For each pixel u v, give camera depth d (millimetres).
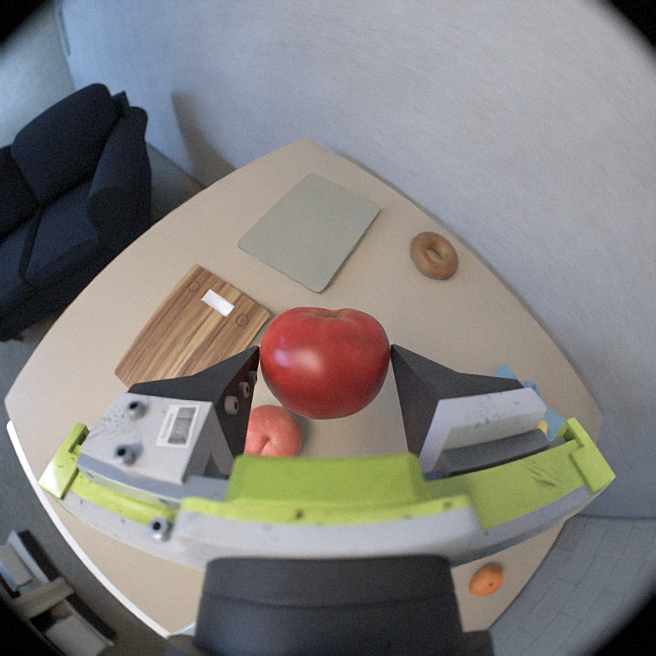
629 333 346
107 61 918
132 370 337
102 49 795
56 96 1967
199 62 633
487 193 472
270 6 339
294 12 341
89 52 910
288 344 114
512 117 308
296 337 114
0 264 615
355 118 547
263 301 426
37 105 1688
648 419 344
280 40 437
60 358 331
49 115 437
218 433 75
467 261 518
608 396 474
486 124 358
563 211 358
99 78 1245
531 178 370
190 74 714
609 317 384
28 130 402
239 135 881
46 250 689
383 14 271
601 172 239
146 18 455
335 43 387
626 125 136
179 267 426
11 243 663
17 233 687
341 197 504
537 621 437
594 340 451
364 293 454
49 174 629
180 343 364
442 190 552
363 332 119
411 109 440
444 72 324
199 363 359
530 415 64
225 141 969
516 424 66
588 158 245
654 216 182
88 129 618
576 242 372
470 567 298
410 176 585
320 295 442
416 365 103
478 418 65
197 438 61
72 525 224
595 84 133
